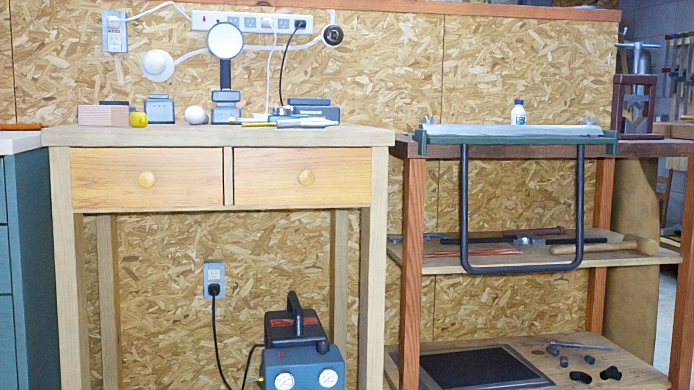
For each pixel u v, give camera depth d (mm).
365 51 1809
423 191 1436
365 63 1814
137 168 1221
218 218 1791
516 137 1445
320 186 1302
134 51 1680
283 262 1849
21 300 1232
